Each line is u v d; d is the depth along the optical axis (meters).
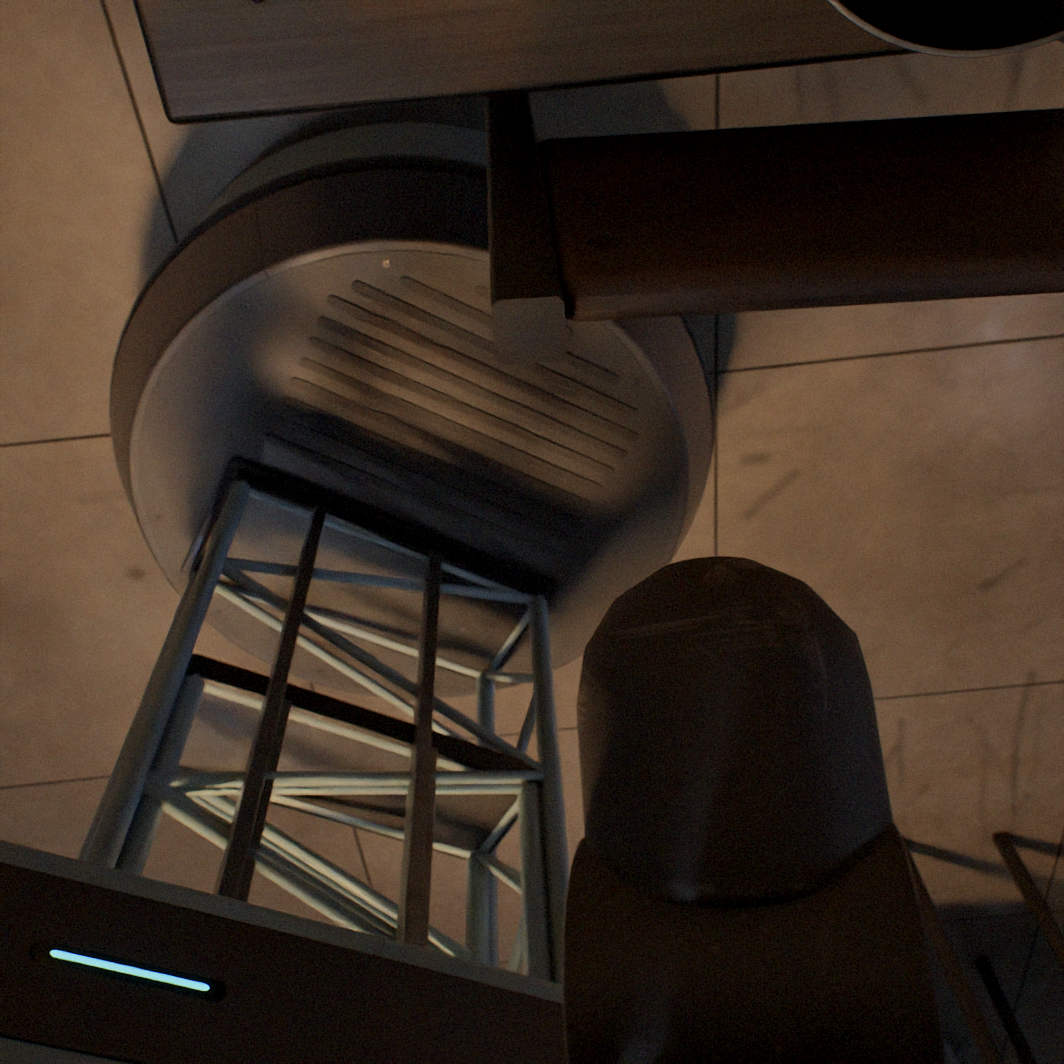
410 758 0.801
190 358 0.912
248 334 0.902
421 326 0.905
